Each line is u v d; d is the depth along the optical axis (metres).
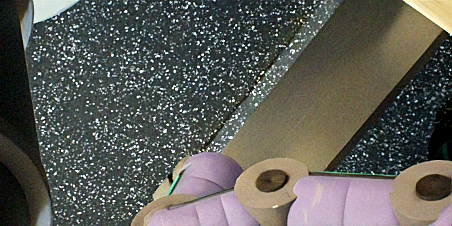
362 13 1.347
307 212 0.132
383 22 1.300
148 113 1.490
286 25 1.469
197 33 1.441
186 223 0.135
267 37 1.472
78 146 1.490
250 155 1.413
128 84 1.456
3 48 0.566
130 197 1.560
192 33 1.439
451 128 1.084
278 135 1.379
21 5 0.703
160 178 1.555
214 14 1.432
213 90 1.496
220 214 0.135
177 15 1.418
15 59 0.576
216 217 0.135
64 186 1.520
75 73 1.426
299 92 1.385
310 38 1.491
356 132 1.215
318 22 1.480
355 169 1.184
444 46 1.154
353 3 1.376
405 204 0.126
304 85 1.382
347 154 1.210
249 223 0.134
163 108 1.491
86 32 1.398
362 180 0.132
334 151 1.261
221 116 1.523
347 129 1.260
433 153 1.089
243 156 1.427
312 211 0.131
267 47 1.481
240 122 1.537
